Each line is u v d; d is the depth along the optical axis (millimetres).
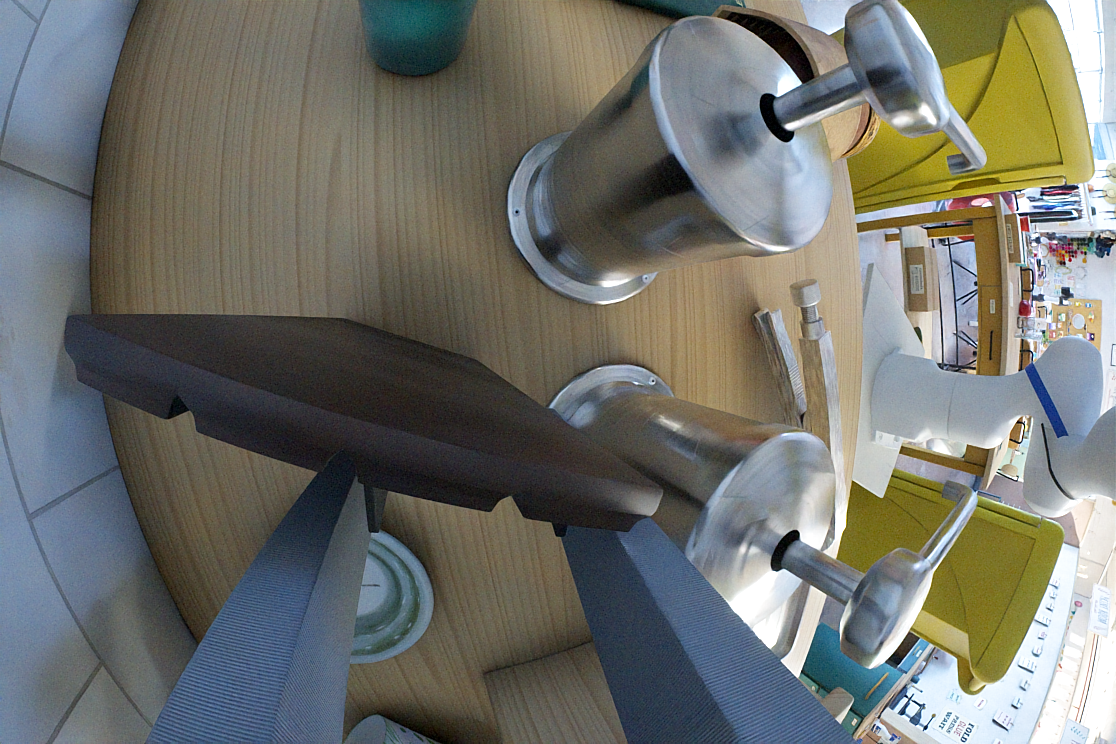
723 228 93
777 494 105
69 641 56
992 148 654
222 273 143
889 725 1329
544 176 165
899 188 1130
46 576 57
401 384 54
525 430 52
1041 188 3083
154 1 84
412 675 200
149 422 134
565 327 206
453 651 208
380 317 174
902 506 1328
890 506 1393
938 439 2597
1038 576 611
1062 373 229
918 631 1260
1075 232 2730
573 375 211
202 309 141
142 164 113
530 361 202
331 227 160
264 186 144
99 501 104
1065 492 205
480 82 172
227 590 155
